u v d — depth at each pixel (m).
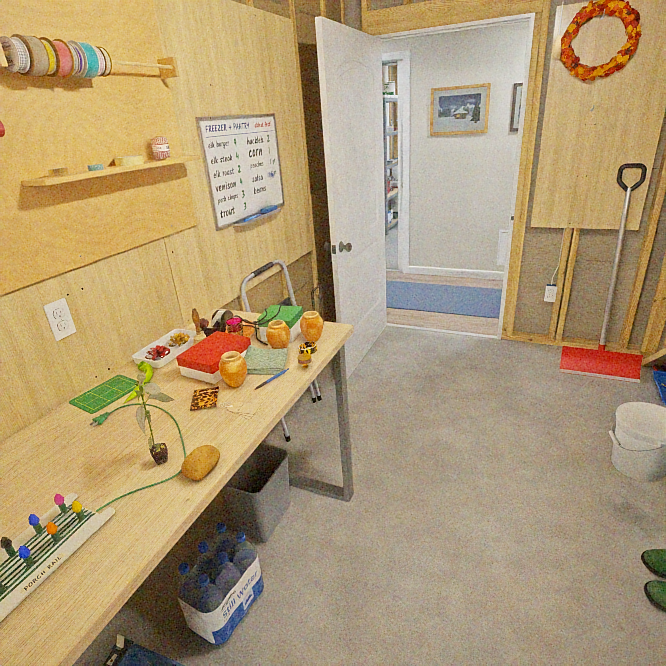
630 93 2.425
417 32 2.712
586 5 2.344
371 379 2.962
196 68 1.694
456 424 2.478
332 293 3.207
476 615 1.534
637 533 1.775
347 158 2.534
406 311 3.930
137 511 0.932
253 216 2.089
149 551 0.840
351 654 1.450
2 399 1.186
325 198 2.916
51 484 1.022
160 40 1.507
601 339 2.800
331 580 1.691
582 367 2.850
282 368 1.409
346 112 2.447
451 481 2.100
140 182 1.504
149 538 0.867
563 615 1.512
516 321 3.329
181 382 1.397
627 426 1.956
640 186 2.585
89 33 1.273
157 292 1.650
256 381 1.371
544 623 1.493
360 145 2.691
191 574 1.545
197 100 1.719
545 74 2.625
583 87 2.498
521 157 2.783
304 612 1.587
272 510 1.860
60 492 0.997
